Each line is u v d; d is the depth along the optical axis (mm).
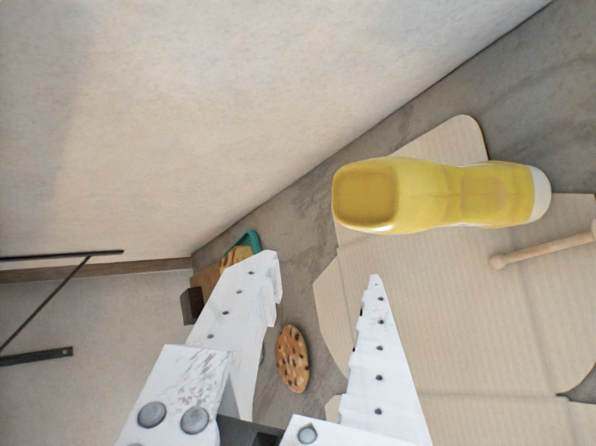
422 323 449
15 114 369
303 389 625
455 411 420
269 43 333
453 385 421
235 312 147
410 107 456
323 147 542
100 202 600
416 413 117
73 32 290
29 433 976
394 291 480
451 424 424
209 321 145
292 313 661
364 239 518
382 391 122
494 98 379
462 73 404
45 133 405
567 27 328
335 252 569
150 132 435
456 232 412
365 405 119
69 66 321
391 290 484
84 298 1087
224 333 140
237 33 316
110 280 1122
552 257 340
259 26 313
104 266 988
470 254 400
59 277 1024
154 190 590
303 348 618
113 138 435
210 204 687
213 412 111
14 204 557
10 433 962
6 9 263
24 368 1000
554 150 339
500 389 380
